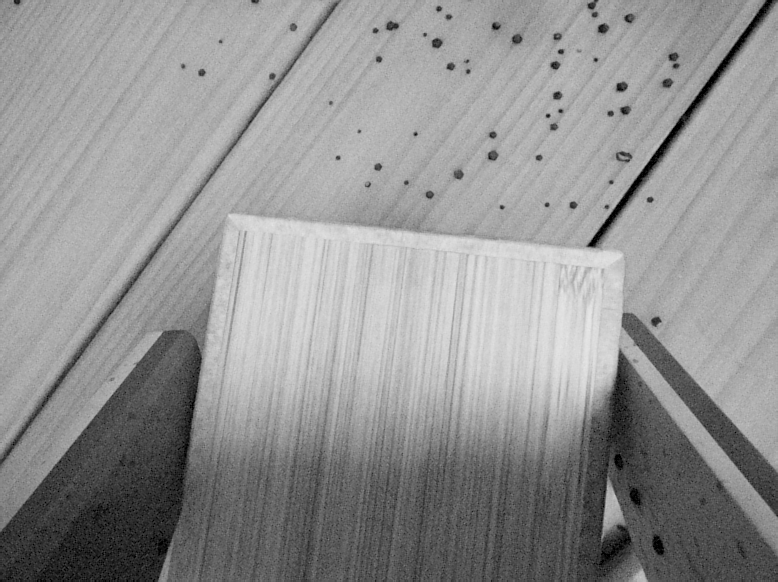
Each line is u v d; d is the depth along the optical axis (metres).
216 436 0.085
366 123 0.194
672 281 0.172
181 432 0.086
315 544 0.081
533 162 0.183
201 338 0.194
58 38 0.218
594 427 0.077
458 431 0.080
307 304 0.085
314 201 0.193
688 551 0.063
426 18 0.195
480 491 0.078
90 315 0.202
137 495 0.071
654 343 0.081
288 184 0.196
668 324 0.171
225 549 0.083
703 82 0.178
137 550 0.071
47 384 0.202
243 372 0.086
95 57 0.214
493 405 0.079
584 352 0.078
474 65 0.190
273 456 0.084
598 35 0.185
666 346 0.170
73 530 0.057
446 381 0.081
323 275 0.086
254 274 0.087
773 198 0.171
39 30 0.219
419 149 0.190
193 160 0.202
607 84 0.182
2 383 0.204
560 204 0.180
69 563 0.057
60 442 0.067
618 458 0.081
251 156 0.199
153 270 0.200
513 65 0.188
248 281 0.087
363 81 0.196
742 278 0.169
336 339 0.084
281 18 0.203
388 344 0.083
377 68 0.195
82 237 0.206
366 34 0.198
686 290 0.171
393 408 0.082
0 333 0.207
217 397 0.086
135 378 0.080
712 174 0.174
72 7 0.218
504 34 0.190
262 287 0.087
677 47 0.180
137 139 0.207
